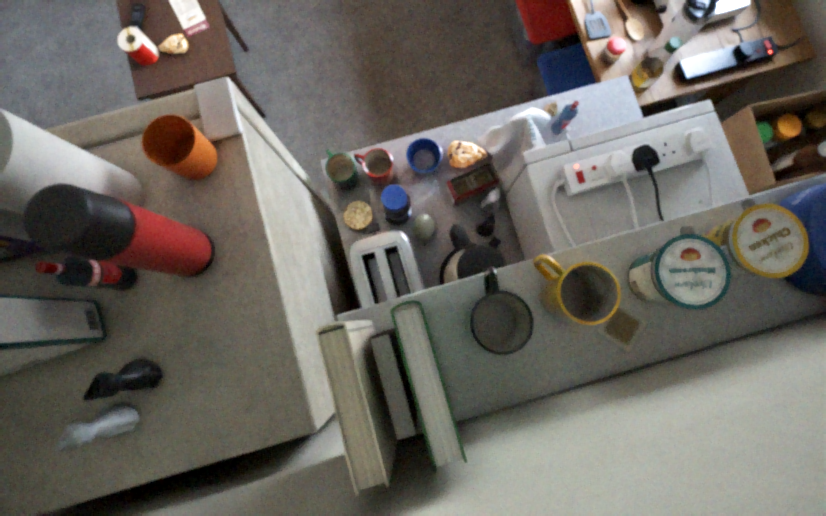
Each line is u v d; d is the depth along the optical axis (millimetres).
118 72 2300
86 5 2355
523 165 1010
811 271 610
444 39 2313
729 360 561
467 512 358
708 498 283
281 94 2277
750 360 536
